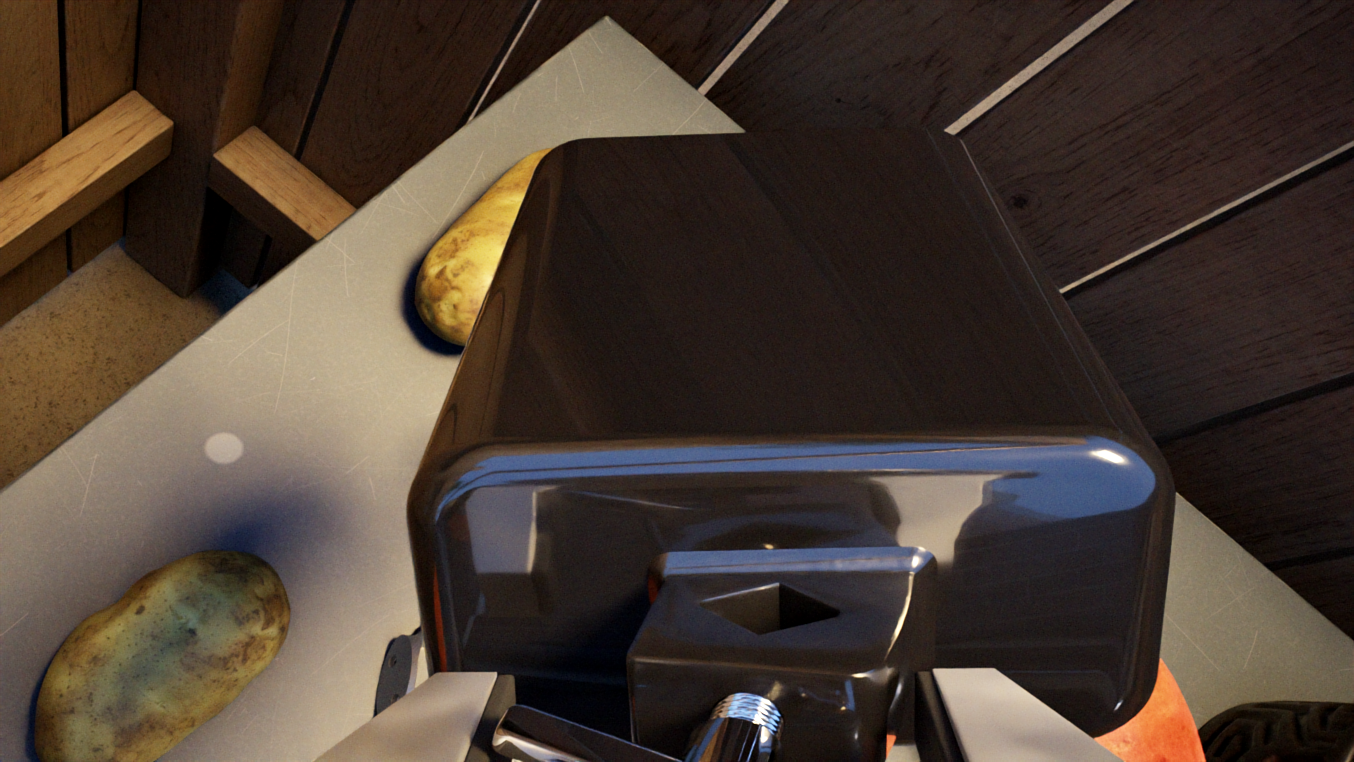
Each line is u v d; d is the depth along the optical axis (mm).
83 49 1125
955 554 201
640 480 198
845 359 221
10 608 599
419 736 173
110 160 1242
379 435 657
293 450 645
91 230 1510
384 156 1180
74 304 1621
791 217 285
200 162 1302
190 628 571
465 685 190
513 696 193
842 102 799
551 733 170
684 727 186
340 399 656
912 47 735
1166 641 739
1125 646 206
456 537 202
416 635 631
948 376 214
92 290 1630
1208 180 687
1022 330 228
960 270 254
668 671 183
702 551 202
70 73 1144
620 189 306
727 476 197
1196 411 820
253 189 1270
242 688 592
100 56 1159
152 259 1605
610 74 732
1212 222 716
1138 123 686
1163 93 664
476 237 646
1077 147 721
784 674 180
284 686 620
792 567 200
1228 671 745
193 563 584
